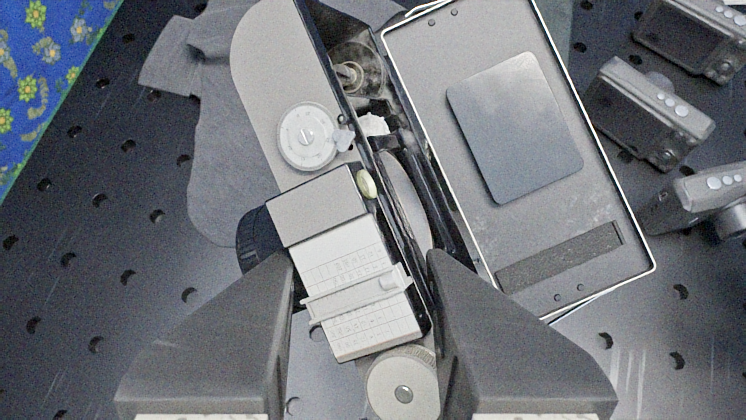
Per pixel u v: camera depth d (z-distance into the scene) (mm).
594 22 518
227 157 458
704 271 420
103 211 442
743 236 432
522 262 199
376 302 134
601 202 200
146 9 526
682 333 402
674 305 410
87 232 434
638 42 508
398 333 133
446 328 122
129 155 462
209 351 105
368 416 379
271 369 101
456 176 203
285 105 146
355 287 135
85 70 497
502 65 197
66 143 467
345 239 135
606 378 101
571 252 198
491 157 197
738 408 381
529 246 201
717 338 400
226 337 109
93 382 389
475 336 112
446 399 122
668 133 417
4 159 436
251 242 171
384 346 135
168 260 425
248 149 461
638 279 418
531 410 98
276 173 149
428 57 204
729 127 472
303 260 140
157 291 415
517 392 97
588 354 108
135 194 448
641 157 452
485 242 202
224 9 512
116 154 462
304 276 140
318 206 135
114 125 474
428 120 204
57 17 453
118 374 391
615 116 443
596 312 408
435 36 203
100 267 423
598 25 516
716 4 448
